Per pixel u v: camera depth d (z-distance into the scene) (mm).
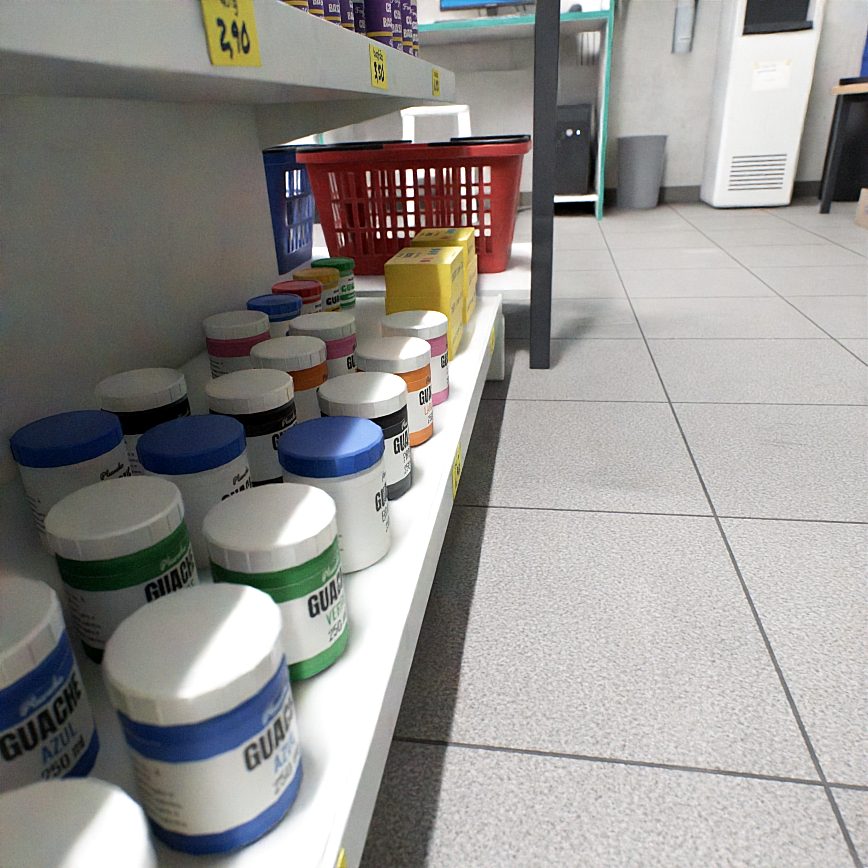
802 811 450
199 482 451
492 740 509
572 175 2972
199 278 942
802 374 1163
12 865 197
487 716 530
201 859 289
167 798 276
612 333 1429
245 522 360
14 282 620
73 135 692
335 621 380
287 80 397
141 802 315
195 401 777
